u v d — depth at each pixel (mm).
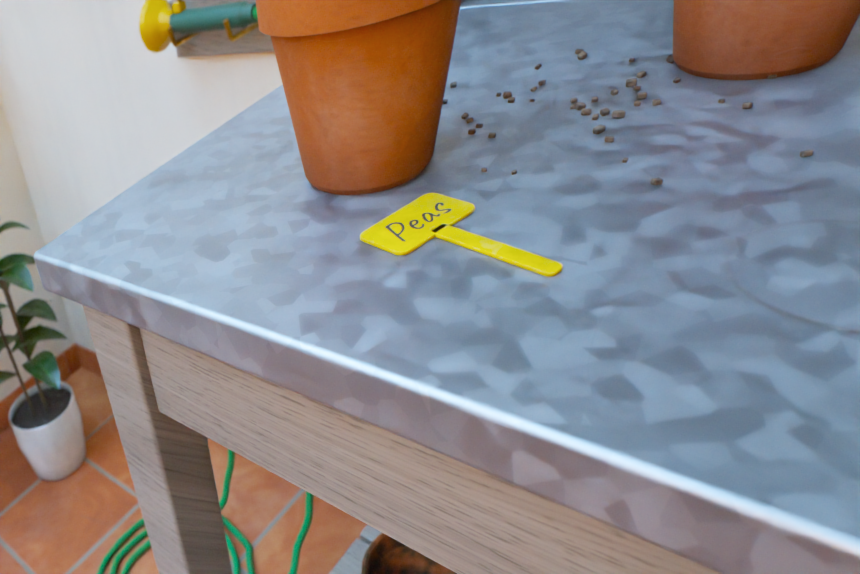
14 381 1912
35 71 1440
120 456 1685
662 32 447
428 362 271
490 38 541
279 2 348
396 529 363
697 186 302
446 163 397
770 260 251
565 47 478
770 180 288
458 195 364
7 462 1816
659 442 208
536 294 281
